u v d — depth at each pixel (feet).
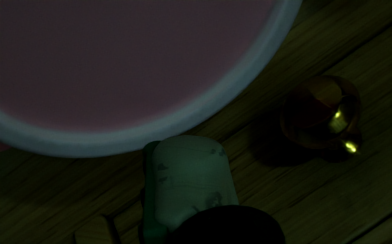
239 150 1.119
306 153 1.053
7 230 1.122
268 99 1.139
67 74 0.800
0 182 1.062
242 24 0.857
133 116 0.878
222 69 0.888
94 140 0.852
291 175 1.043
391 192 0.947
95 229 1.151
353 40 1.124
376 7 1.099
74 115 0.840
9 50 0.752
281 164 1.063
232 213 0.320
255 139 1.117
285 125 0.974
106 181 1.129
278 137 1.097
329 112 0.939
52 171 1.082
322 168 1.023
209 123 1.128
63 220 1.148
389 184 0.956
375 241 0.917
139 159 1.124
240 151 1.117
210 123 1.129
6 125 0.784
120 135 0.868
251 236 0.303
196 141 0.378
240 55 0.883
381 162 0.982
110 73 0.823
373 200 0.953
